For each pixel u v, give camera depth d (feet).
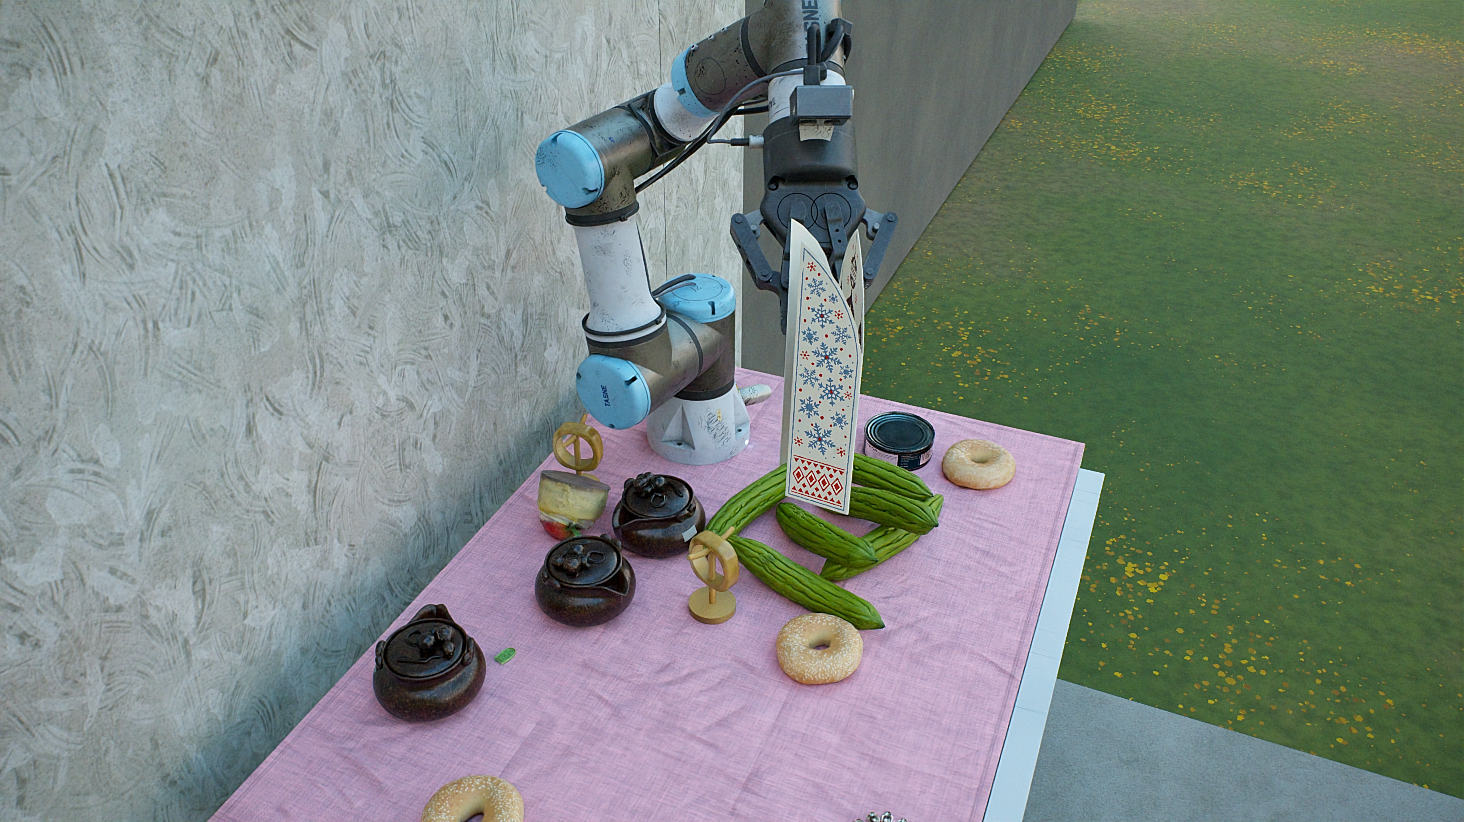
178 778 3.390
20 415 2.646
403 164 3.706
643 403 4.008
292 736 3.416
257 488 3.422
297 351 3.447
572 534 4.119
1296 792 6.688
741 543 3.963
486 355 4.421
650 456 4.604
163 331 2.969
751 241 2.931
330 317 3.549
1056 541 4.178
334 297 3.545
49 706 2.905
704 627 3.803
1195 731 7.061
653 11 5.042
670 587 3.964
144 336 2.918
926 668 3.656
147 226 2.851
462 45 3.850
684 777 3.299
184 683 3.325
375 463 3.927
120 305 2.830
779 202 2.961
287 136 3.214
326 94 3.317
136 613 3.099
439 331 4.099
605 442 4.683
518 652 3.705
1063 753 6.915
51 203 2.598
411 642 3.458
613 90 4.871
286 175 3.244
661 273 5.743
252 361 3.285
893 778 3.300
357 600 4.009
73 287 2.698
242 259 3.163
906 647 3.732
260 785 3.269
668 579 3.998
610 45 4.762
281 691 3.738
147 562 3.094
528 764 3.335
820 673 3.552
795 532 4.033
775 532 4.213
